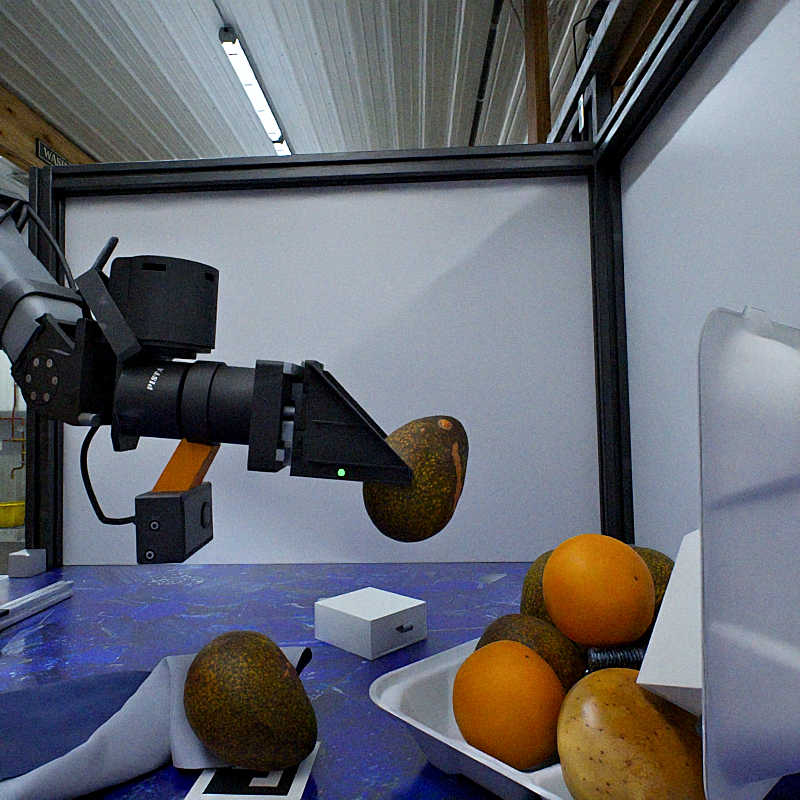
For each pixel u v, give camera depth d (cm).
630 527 90.0
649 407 82.8
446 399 96.5
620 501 91.1
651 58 70.0
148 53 388.5
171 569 94.3
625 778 28.0
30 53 389.0
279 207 99.6
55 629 66.5
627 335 91.1
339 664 55.0
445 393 96.5
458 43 384.6
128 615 71.0
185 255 100.1
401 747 40.6
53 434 96.9
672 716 29.9
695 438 68.9
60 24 362.0
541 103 312.5
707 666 23.4
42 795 33.5
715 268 63.3
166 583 85.6
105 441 99.3
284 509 97.1
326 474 38.3
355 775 37.4
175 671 40.7
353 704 47.0
